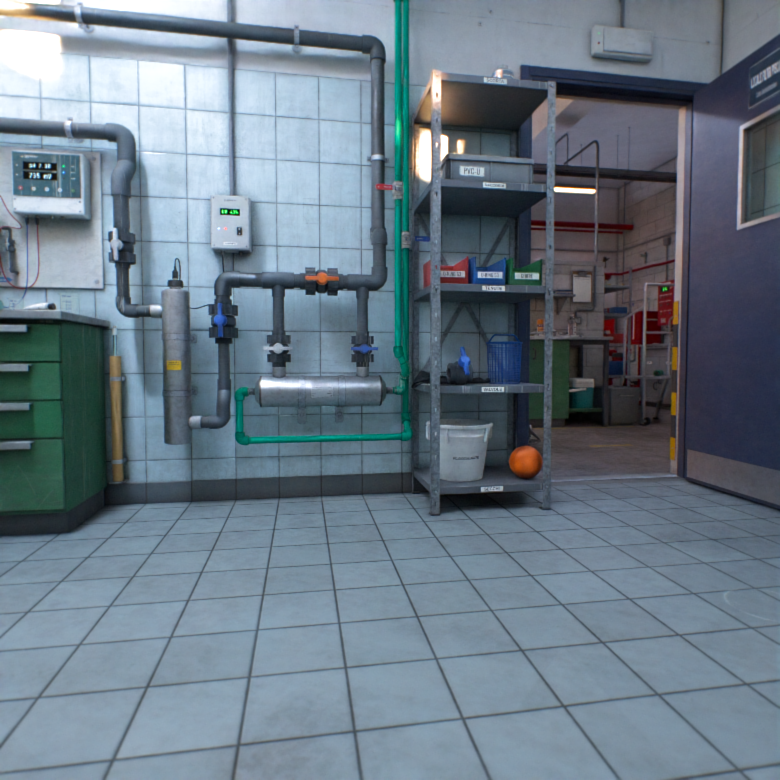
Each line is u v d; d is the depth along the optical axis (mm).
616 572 1679
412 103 2625
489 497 2602
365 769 872
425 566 1728
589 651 1222
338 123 2569
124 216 2244
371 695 1062
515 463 2425
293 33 2405
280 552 1854
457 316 2706
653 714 1004
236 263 2517
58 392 1982
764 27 2638
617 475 3104
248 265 2526
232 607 1440
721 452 2684
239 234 2422
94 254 2398
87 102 2378
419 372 2636
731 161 2607
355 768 874
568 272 5863
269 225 2535
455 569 1703
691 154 2950
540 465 2421
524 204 2502
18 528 2034
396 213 2423
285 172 2537
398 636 1288
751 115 2487
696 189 2847
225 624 1347
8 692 1070
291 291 2566
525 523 2185
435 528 2120
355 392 2438
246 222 2430
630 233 8867
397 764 883
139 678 1118
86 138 2306
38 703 1036
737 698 1052
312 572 1678
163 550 1873
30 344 1959
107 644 1252
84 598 1494
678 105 2973
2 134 2326
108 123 2298
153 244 2451
